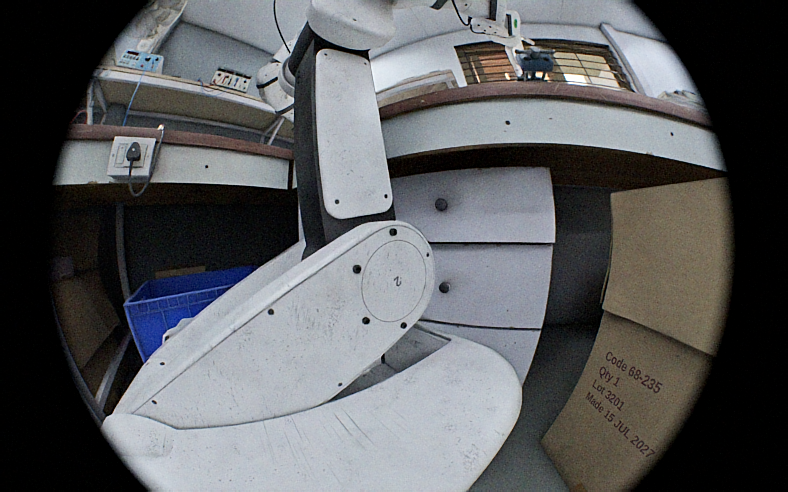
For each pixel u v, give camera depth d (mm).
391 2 164
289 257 280
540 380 454
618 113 115
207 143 284
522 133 239
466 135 291
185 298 305
